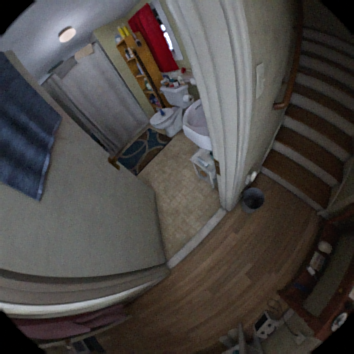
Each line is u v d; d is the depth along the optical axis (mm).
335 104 530
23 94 245
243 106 270
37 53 378
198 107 1017
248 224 1106
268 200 1137
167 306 887
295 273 644
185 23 148
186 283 994
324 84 547
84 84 1344
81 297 278
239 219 1167
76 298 254
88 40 1066
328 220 606
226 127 367
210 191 1434
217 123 369
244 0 78
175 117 1906
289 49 369
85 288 332
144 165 1996
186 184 1587
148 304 938
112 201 835
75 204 526
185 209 1428
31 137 330
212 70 221
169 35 1027
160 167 1872
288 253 788
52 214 374
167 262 1171
